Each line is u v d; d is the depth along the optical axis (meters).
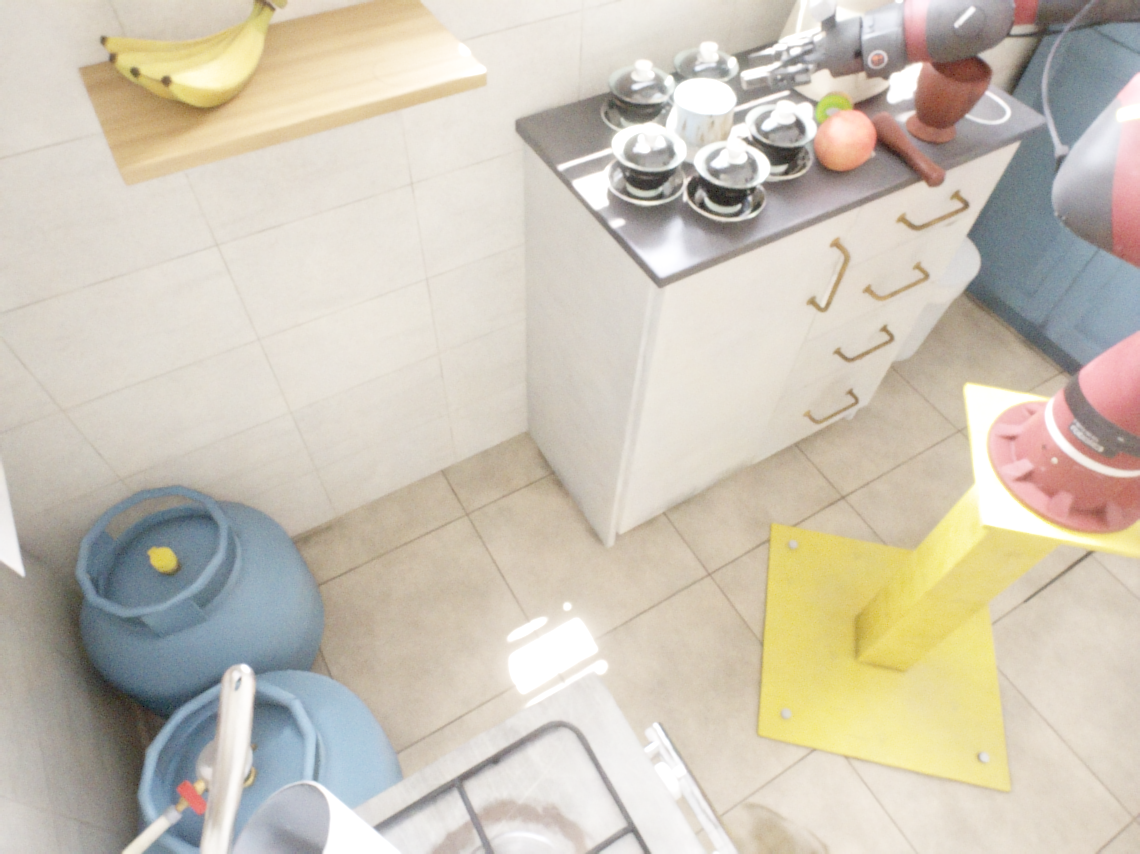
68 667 1.267
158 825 0.937
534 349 1.596
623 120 1.172
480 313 1.485
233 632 1.220
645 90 1.108
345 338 1.346
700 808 0.788
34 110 0.849
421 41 0.896
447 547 1.699
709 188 1.023
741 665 1.568
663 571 1.685
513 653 1.565
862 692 1.532
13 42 0.795
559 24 1.114
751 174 1.007
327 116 0.806
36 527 1.291
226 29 0.808
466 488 1.790
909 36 1.019
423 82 0.845
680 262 1.012
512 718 0.701
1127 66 1.614
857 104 1.251
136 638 1.182
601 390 1.365
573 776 0.674
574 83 1.205
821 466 1.864
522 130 1.180
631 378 1.233
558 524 1.744
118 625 1.191
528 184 1.280
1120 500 0.964
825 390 1.647
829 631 1.605
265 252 1.135
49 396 1.121
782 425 1.665
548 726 0.682
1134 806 1.438
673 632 1.604
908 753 1.467
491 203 1.296
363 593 1.629
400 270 1.298
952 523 1.235
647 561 1.698
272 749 1.084
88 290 1.034
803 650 1.579
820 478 1.844
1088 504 0.974
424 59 0.873
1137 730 1.521
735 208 1.064
